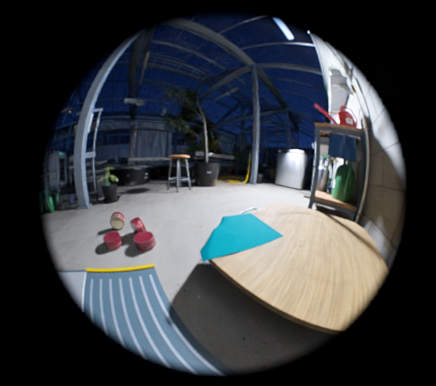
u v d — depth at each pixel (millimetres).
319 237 277
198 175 1769
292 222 410
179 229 559
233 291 239
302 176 2128
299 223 397
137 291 158
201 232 557
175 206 886
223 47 988
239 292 234
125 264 242
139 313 96
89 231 290
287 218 451
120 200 856
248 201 1158
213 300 205
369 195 248
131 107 2792
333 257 169
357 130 256
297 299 101
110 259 225
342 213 707
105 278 126
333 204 512
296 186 2213
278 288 138
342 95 299
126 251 305
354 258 122
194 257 375
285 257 221
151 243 366
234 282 171
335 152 415
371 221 189
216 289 245
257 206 1013
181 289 227
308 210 550
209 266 338
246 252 252
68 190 799
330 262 157
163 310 138
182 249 410
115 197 811
